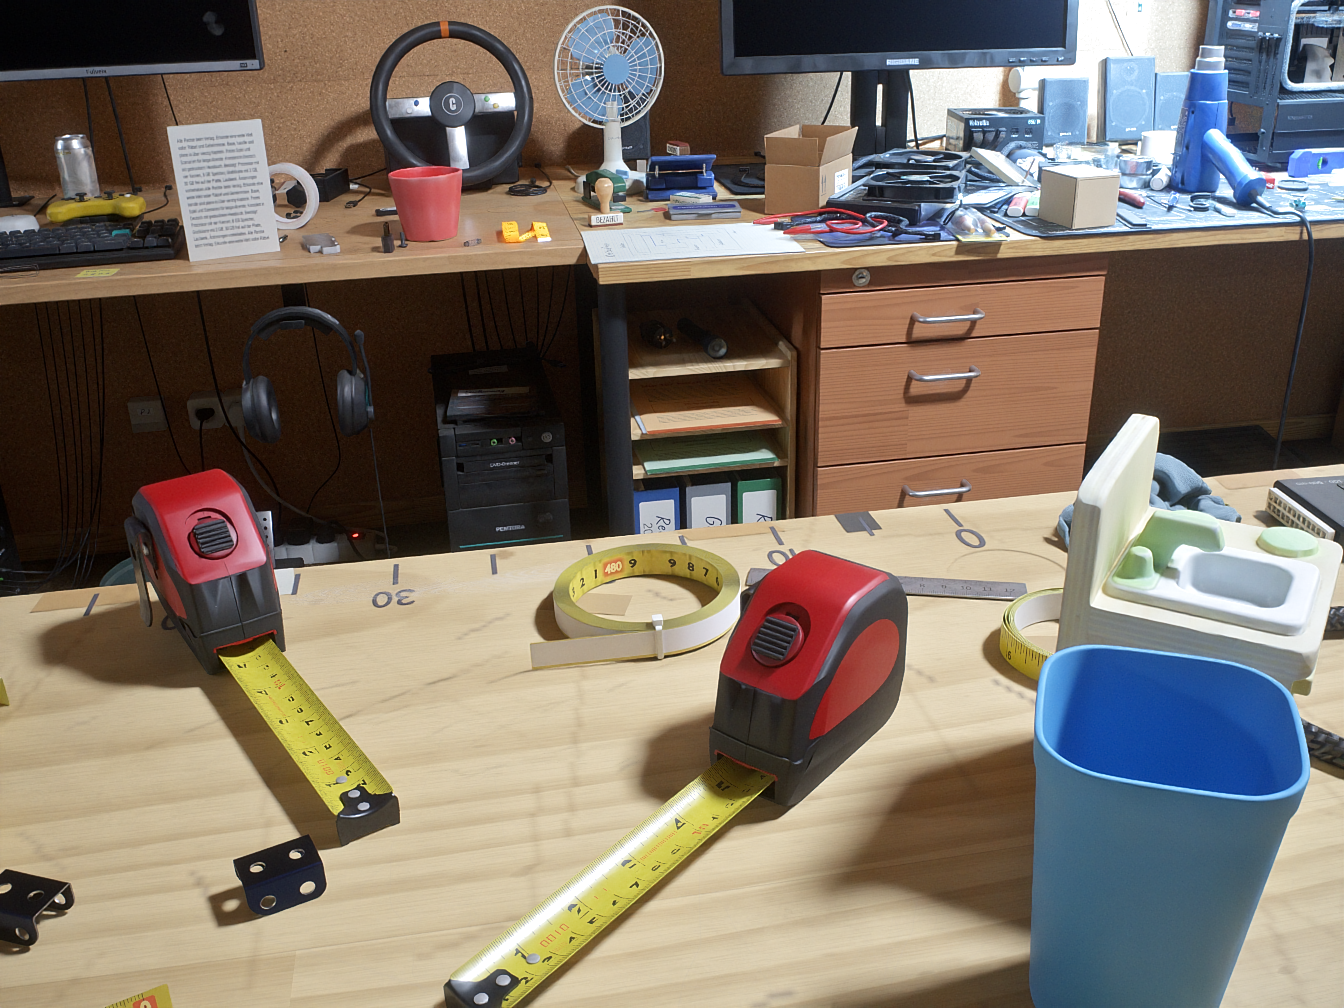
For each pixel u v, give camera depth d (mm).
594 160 2477
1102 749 351
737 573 572
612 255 1717
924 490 1935
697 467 1933
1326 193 2020
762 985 364
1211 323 2872
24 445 2499
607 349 1778
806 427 1920
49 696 516
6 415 2469
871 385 1847
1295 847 412
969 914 388
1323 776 446
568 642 524
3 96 2239
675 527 1995
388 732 488
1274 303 2881
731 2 2042
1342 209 1900
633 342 2005
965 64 2117
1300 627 355
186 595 510
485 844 425
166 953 380
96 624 572
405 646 548
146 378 2490
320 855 421
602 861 398
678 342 1999
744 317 2123
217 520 522
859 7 2073
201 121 2318
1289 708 312
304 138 2363
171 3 1963
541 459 2025
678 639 531
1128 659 340
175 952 381
